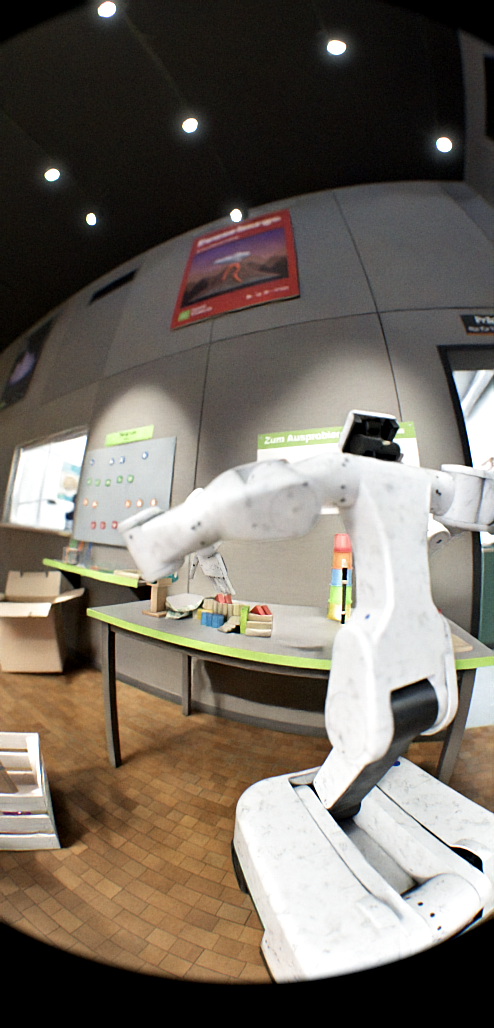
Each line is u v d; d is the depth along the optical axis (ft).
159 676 4.924
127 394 7.176
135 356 7.506
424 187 5.300
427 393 4.304
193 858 1.233
